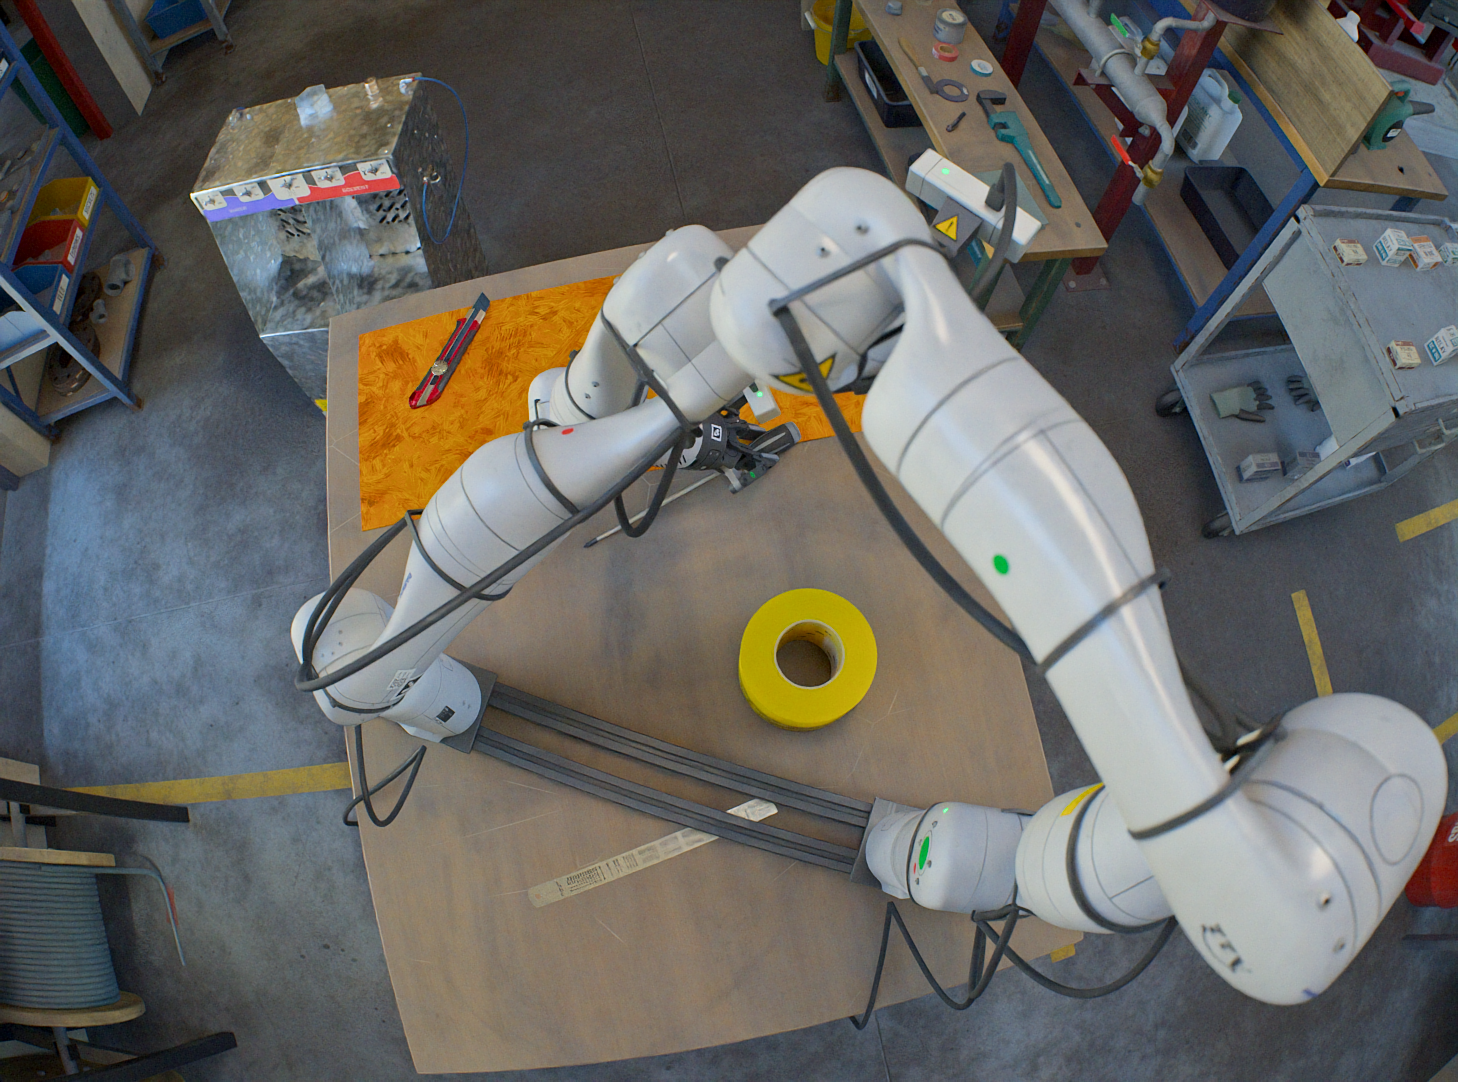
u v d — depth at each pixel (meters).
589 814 0.935
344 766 1.680
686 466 0.944
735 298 0.336
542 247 2.150
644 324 0.505
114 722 1.678
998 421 0.280
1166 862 0.240
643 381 0.545
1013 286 1.892
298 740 1.696
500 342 1.145
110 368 1.891
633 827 0.931
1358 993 1.444
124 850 1.564
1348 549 1.887
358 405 1.111
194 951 1.493
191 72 2.559
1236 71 1.436
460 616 0.607
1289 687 1.757
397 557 1.038
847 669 0.899
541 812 0.934
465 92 2.390
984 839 0.589
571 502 0.555
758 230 1.219
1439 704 1.722
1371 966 1.469
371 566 1.033
